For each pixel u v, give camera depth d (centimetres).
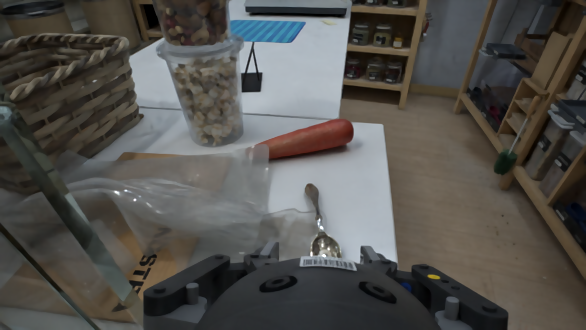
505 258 126.2
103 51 41.0
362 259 19.3
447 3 209.9
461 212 147.4
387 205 35.8
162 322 11.1
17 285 27.4
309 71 69.4
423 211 148.4
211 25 35.8
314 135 41.9
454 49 226.3
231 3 138.2
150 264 29.3
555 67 129.6
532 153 141.6
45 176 37.1
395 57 239.7
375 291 6.1
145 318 11.1
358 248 31.1
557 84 122.2
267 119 52.1
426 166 176.2
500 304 110.5
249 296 6.2
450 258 126.9
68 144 39.4
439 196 156.4
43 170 36.9
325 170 41.1
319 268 7.2
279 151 41.6
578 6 166.9
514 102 155.0
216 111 42.5
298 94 59.8
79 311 25.5
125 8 225.6
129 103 49.1
